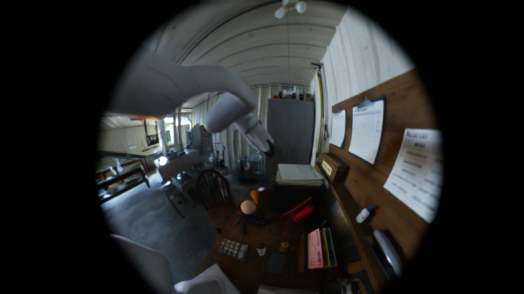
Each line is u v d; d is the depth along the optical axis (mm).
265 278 129
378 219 86
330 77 427
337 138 519
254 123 258
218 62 479
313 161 1317
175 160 638
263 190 796
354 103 249
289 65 702
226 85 71
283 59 581
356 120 265
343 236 240
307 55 415
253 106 148
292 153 1448
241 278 115
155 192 786
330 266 100
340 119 442
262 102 1612
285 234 373
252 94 129
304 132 1285
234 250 244
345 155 429
